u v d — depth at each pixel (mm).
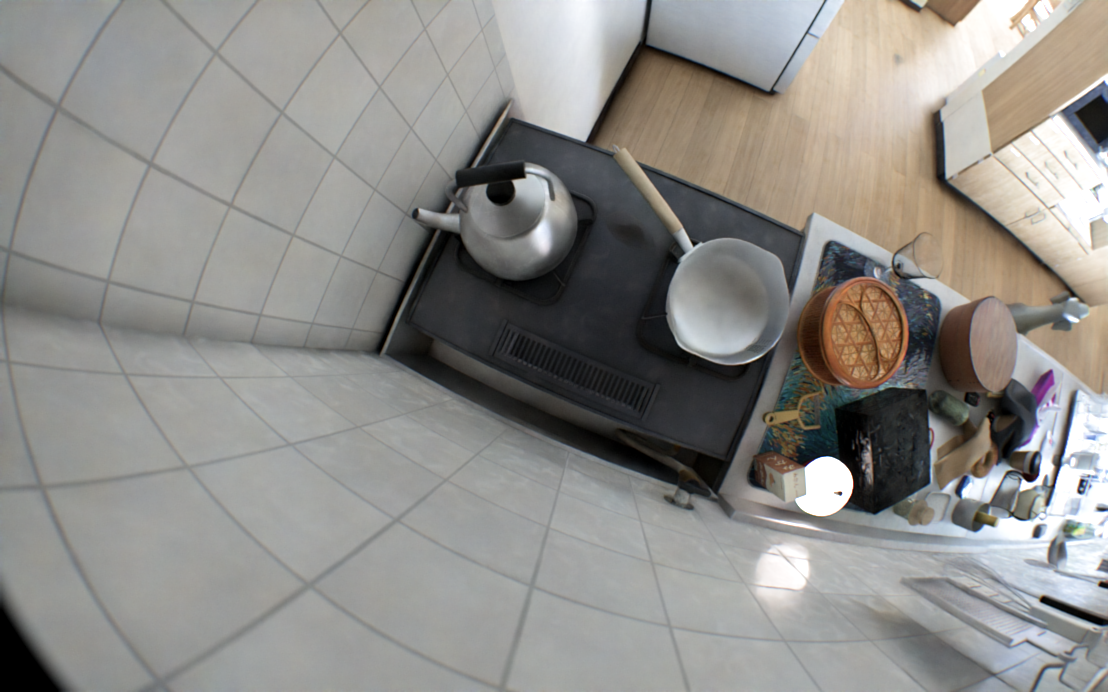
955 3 1864
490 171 458
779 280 588
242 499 139
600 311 687
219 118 225
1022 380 635
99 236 133
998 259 1601
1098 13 416
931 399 613
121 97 120
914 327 672
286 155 325
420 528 225
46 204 75
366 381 477
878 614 235
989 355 551
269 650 64
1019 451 558
